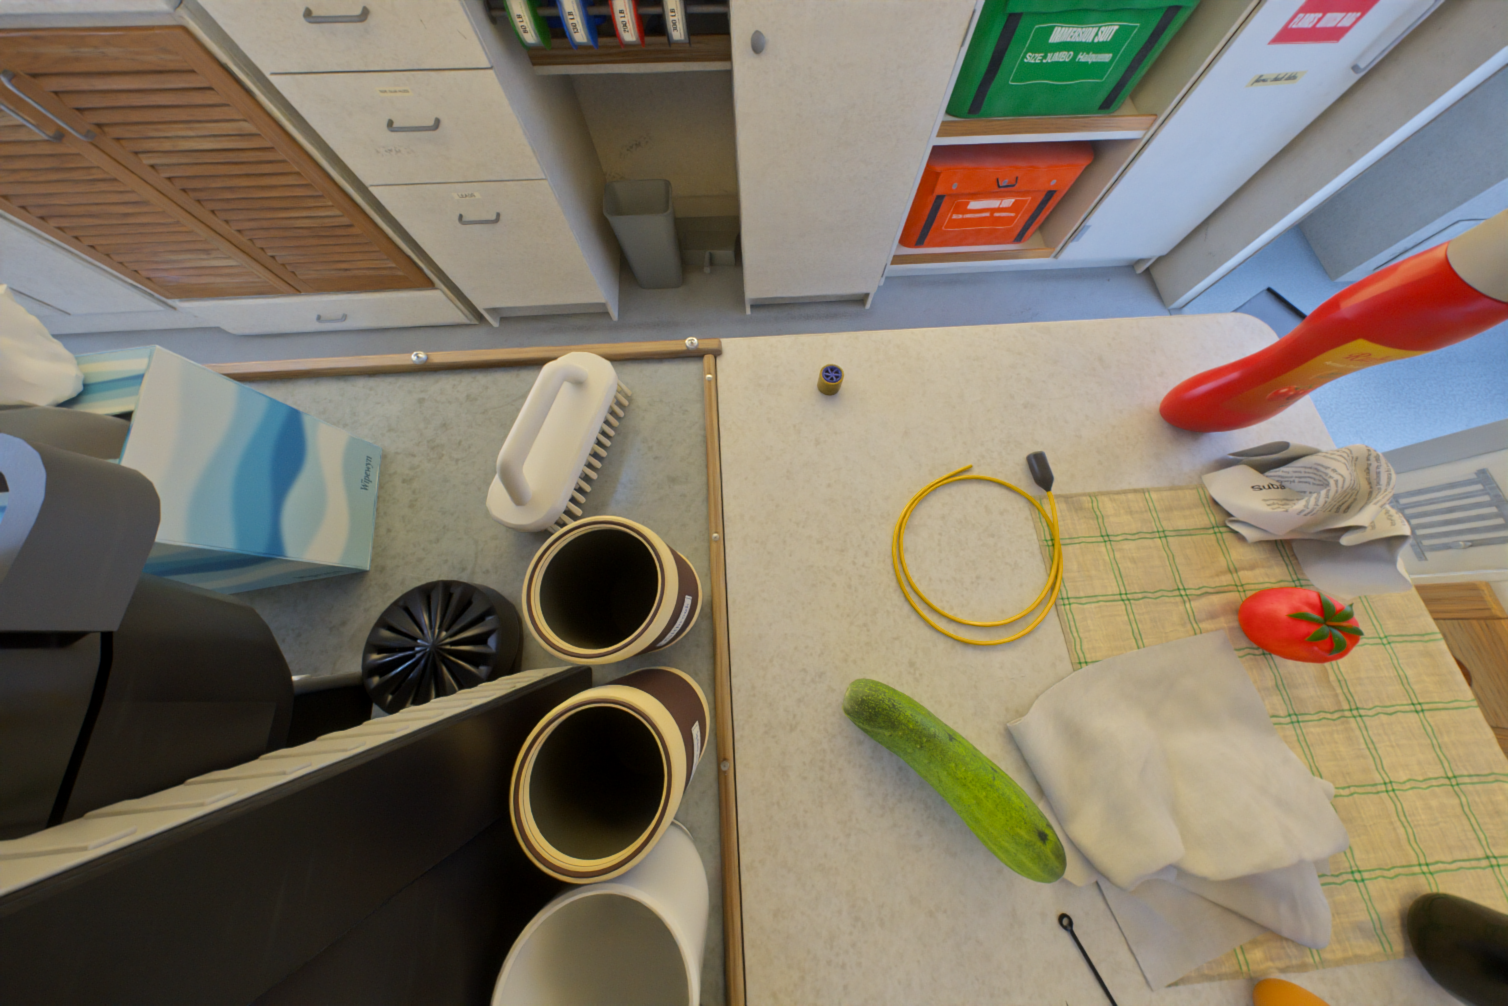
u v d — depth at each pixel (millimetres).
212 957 84
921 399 354
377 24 723
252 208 1015
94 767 94
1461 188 1293
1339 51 948
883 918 248
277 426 257
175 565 227
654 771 263
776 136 938
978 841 260
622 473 329
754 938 244
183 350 1408
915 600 303
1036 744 265
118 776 97
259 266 1166
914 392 356
